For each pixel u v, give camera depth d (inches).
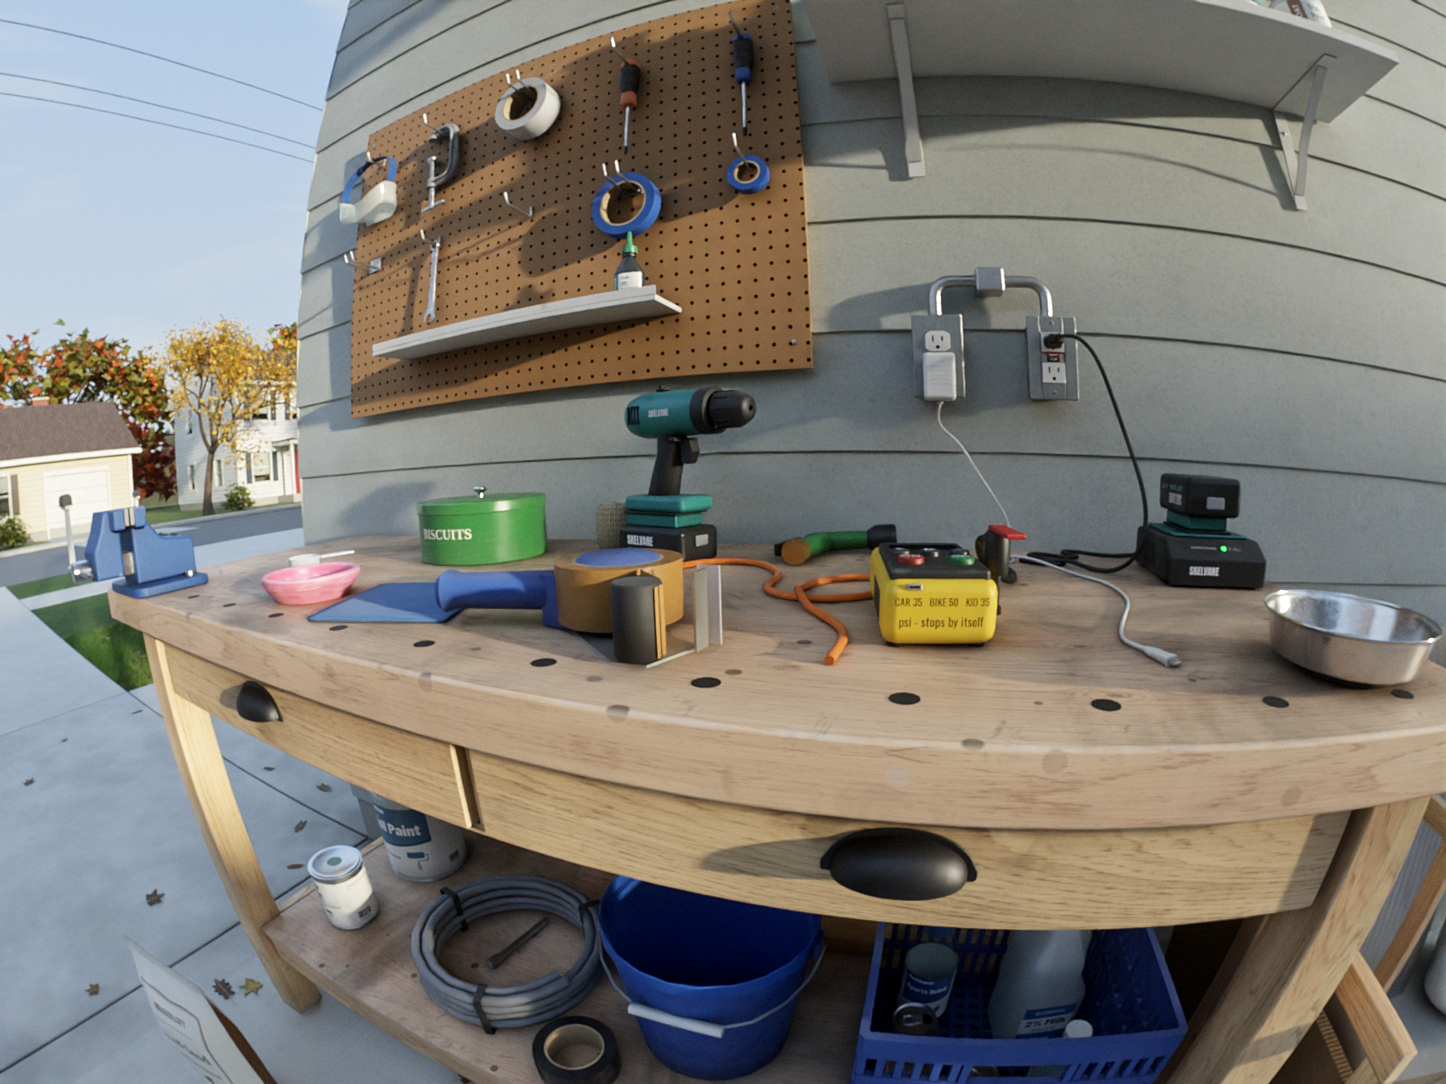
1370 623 11.50
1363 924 8.89
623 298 32.36
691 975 31.46
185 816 53.04
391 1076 27.94
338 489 49.18
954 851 13.21
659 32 32.41
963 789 10.82
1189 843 11.25
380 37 41.19
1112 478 30.06
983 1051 15.66
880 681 14.24
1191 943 25.78
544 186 36.91
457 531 30.86
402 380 43.29
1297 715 9.31
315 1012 31.81
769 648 17.09
